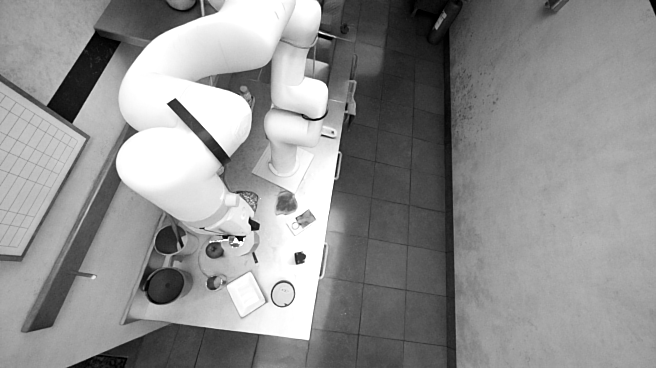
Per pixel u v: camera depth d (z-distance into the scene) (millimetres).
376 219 1930
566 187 1150
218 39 325
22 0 336
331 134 1078
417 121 2306
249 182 962
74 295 513
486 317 1450
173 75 316
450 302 1784
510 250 1379
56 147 396
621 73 1023
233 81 1089
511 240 1385
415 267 1866
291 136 716
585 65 1172
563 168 1180
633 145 940
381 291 1766
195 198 272
